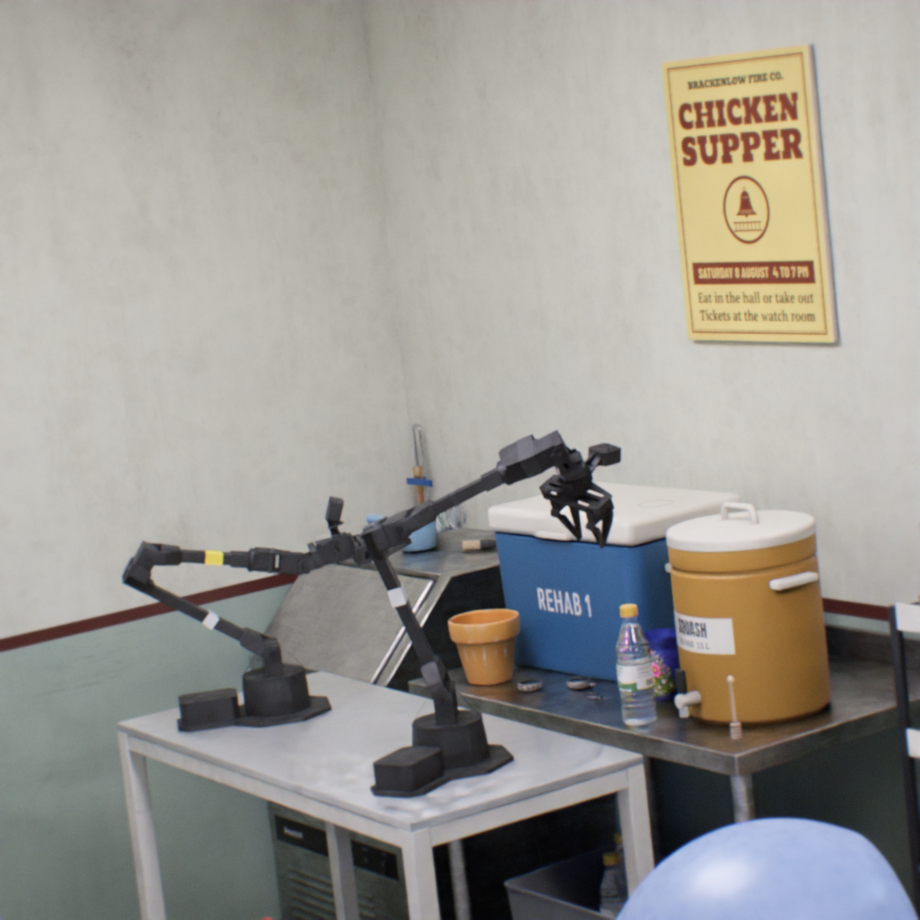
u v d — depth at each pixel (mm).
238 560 4788
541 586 4949
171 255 5580
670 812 5397
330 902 5518
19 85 5347
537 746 4394
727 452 5035
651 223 5106
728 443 5028
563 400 5455
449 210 5684
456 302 5725
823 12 4600
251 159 5687
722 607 4370
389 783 4179
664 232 5077
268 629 5646
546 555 4915
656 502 4871
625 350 5247
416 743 4298
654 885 2919
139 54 5508
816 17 4617
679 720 4495
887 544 4704
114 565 5538
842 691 4574
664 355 5145
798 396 4834
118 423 5526
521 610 5018
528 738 4455
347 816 4190
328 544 4806
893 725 4439
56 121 5401
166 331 5583
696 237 4971
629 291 5202
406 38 5707
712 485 5091
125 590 5558
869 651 4770
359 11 5834
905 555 4670
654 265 5121
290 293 5765
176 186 5579
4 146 5334
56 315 5425
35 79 5367
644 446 5251
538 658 5006
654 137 5052
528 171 5416
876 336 4632
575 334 5379
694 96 4904
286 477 5785
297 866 5615
